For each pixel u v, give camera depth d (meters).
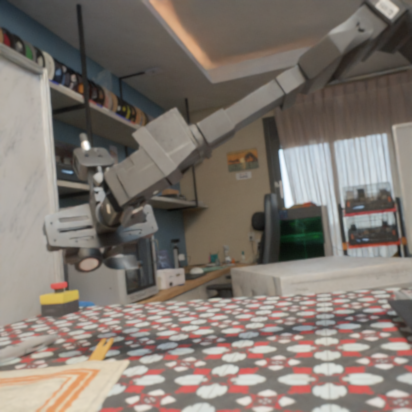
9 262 1.014
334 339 0.572
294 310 0.806
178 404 0.399
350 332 0.600
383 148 3.791
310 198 3.964
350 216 3.591
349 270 1.571
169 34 2.759
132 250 0.613
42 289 1.119
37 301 1.094
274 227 2.773
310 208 3.413
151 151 0.467
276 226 2.816
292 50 3.664
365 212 3.402
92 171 0.561
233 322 0.751
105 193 0.535
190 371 0.496
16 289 1.026
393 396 0.368
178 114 0.475
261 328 0.682
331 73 0.471
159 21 2.585
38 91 1.204
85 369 0.530
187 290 2.434
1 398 0.460
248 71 3.615
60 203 2.452
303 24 3.219
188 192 4.439
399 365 0.444
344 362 0.472
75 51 2.804
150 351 0.607
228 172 4.312
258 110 0.462
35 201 1.134
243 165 4.262
